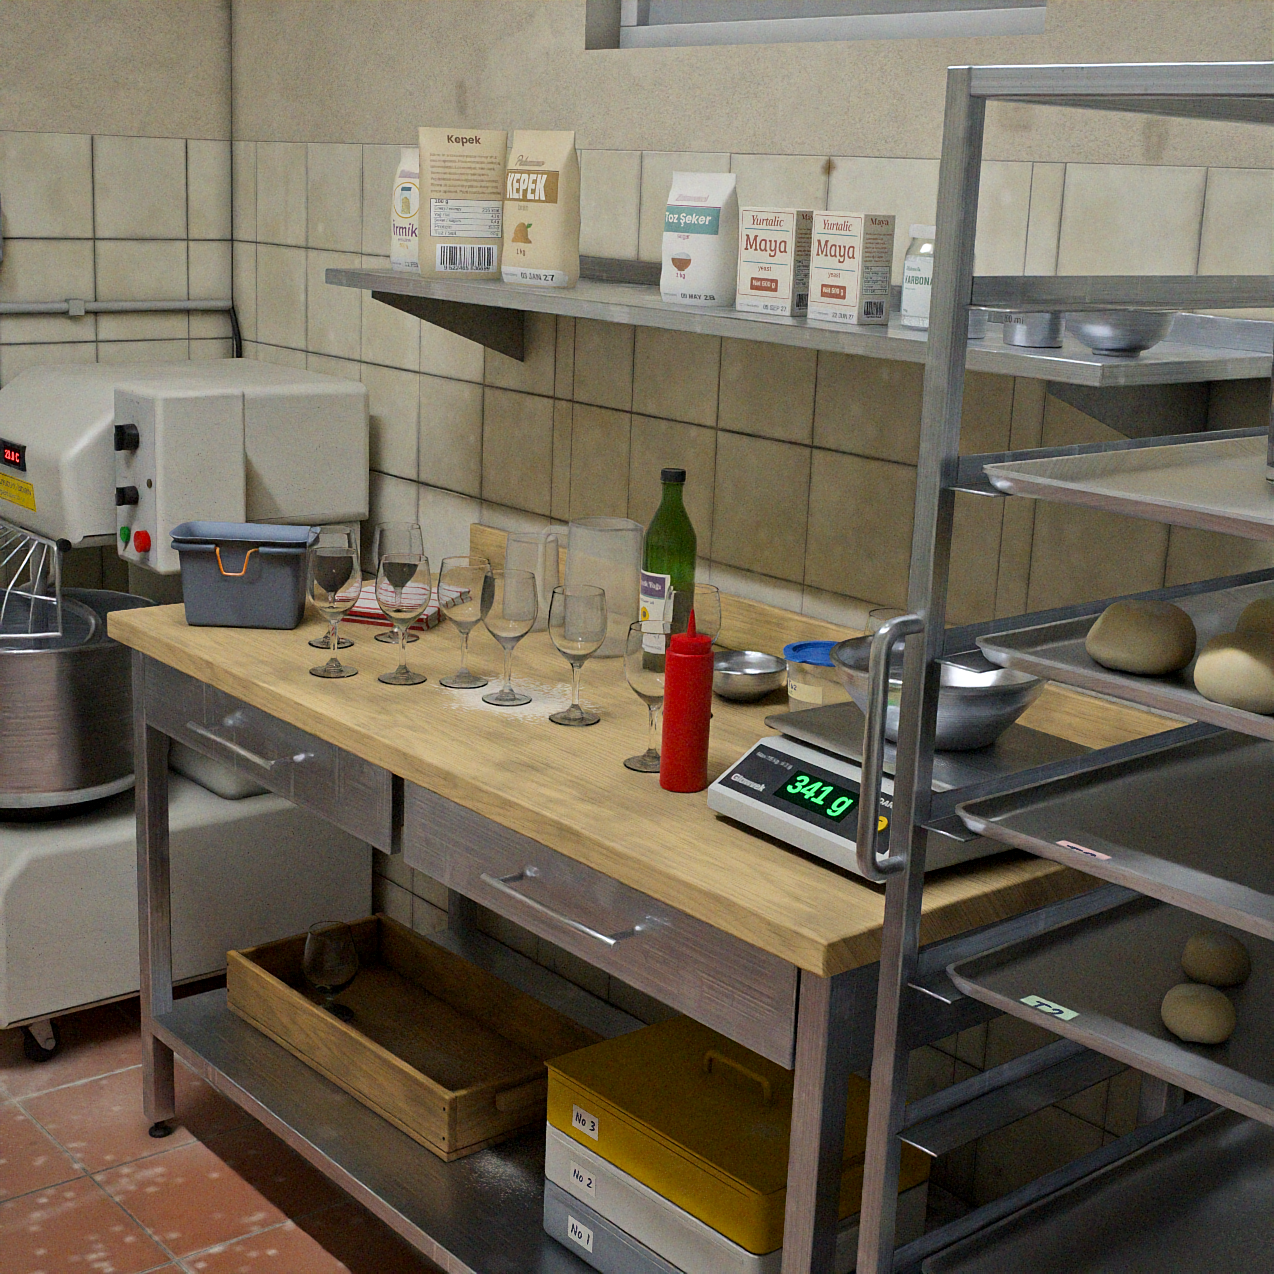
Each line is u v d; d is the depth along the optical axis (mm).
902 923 1679
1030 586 2409
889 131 2499
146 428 3037
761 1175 2147
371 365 3542
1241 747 1923
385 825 2402
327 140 3568
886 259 2256
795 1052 1866
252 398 3295
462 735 2350
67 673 3172
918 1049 2661
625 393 2981
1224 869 1573
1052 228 2315
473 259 2861
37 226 3627
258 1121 3171
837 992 1817
